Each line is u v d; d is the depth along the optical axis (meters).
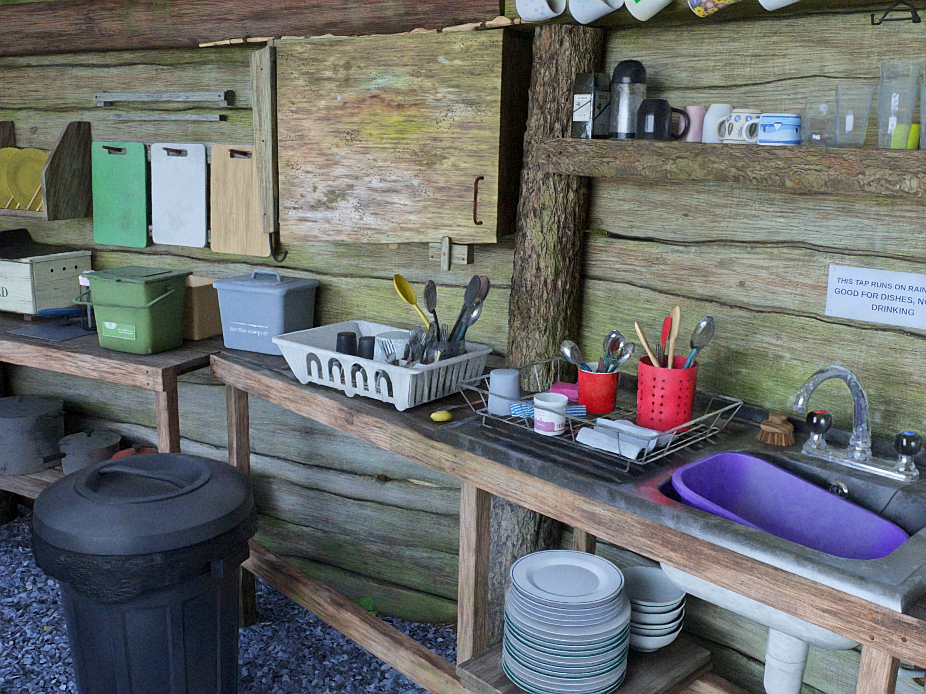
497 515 2.486
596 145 2.034
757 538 1.433
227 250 2.850
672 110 1.954
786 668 1.696
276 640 2.786
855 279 1.853
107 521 1.926
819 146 1.663
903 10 1.739
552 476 1.720
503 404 1.967
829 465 1.781
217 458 3.135
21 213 3.037
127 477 2.188
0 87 3.259
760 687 2.166
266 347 2.656
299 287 2.640
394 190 2.315
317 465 2.966
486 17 2.181
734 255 2.058
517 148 2.327
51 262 3.034
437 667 2.075
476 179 2.170
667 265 2.188
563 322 2.306
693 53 2.053
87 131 3.080
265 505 3.079
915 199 1.750
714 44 2.013
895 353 1.826
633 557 2.401
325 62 2.331
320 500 2.969
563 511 1.709
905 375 1.815
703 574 1.498
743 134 1.770
